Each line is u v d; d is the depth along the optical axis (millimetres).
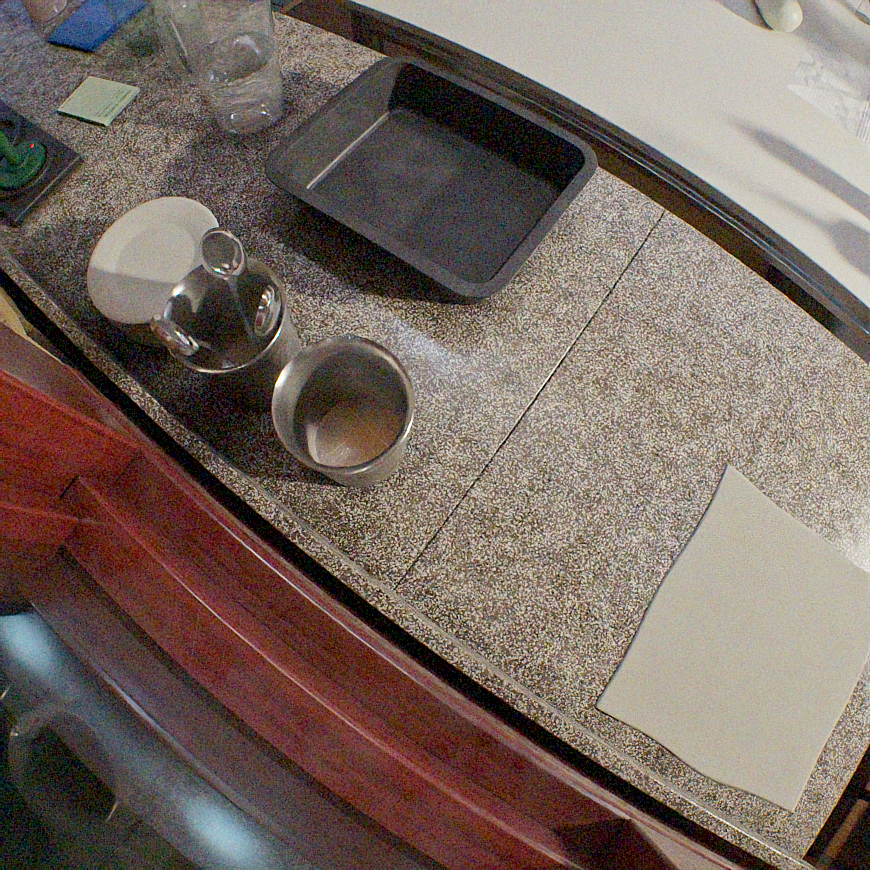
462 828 261
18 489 260
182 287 466
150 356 589
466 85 612
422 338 598
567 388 585
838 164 699
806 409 584
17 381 229
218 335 556
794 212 664
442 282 533
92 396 372
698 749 481
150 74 722
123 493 358
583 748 405
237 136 679
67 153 659
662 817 412
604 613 522
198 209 555
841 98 750
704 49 758
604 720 492
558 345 599
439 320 604
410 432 570
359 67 718
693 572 532
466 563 535
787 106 729
